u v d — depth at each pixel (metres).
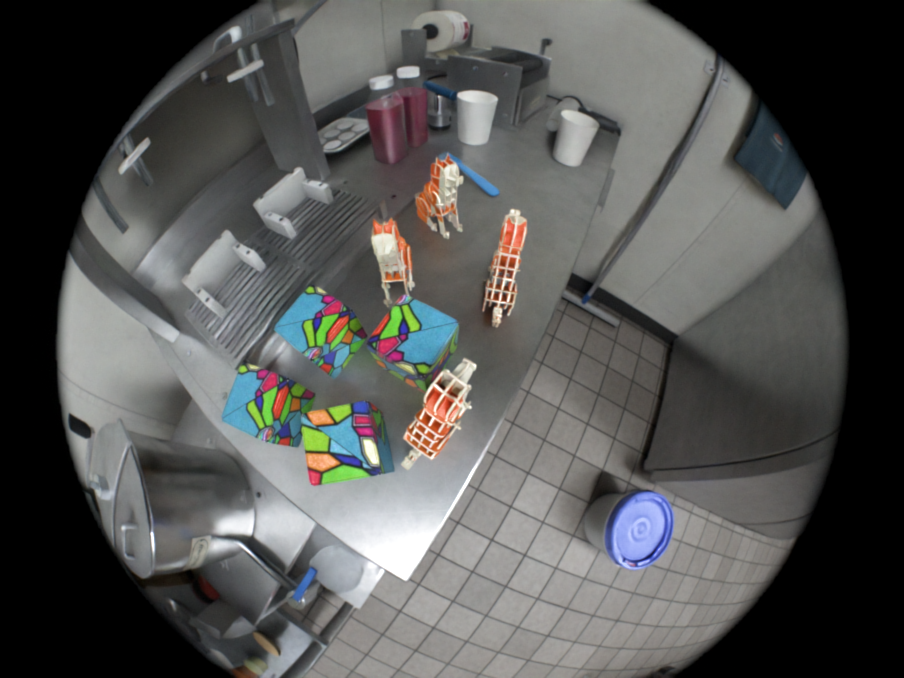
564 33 0.477
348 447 0.220
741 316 0.778
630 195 0.862
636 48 0.401
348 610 0.749
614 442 1.140
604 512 0.893
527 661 0.733
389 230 0.261
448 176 0.311
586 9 0.355
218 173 0.418
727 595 0.704
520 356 0.325
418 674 0.703
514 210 0.279
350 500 0.258
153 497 0.224
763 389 0.552
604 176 0.489
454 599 0.877
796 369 0.421
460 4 0.490
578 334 1.347
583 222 0.422
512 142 0.520
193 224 0.394
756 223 0.579
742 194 0.551
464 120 0.454
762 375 0.576
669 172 0.655
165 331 0.285
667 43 0.311
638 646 0.694
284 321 0.264
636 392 1.233
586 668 0.678
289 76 0.246
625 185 0.842
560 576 0.911
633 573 0.890
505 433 1.157
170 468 0.294
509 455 1.121
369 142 0.511
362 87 0.554
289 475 0.264
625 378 1.261
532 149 0.511
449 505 0.261
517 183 0.455
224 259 0.293
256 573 0.411
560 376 1.260
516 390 0.310
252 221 0.399
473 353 0.325
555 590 0.886
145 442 0.277
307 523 0.472
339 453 0.217
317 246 0.330
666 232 0.885
